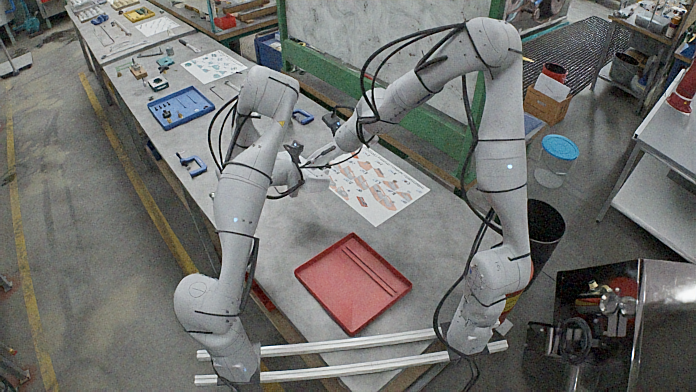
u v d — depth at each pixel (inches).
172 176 94.25
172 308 77.27
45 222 94.46
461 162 52.59
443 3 43.66
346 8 57.33
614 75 137.53
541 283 80.63
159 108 69.52
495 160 25.31
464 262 44.26
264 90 28.49
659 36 111.99
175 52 89.04
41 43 205.40
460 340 33.84
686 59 107.69
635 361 39.90
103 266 84.51
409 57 52.50
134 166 111.03
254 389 65.62
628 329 42.34
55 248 87.98
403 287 41.86
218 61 83.66
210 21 95.35
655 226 79.63
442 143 53.92
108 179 106.98
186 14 111.09
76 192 103.12
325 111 67.41
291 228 48.29
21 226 93.24
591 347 51.17
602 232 90.57
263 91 28.56
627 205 84.94
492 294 27.15
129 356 68.95
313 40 68.11
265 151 28.08
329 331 38.40
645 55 163.51
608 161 111.70
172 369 67.66
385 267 43.80
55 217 95.86
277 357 70.21
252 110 29.77
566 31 198.71
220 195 27.04
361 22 56.38
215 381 33.63
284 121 29.02
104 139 122.01
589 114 131.94
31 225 93.58
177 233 92.13
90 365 66.79
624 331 43.19
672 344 39.61
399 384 58.16
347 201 51.56
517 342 71.01
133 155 114.96
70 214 96.71
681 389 38.08
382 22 53.09
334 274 43.20
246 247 27.22
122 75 81.60
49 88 155.03
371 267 43.50
